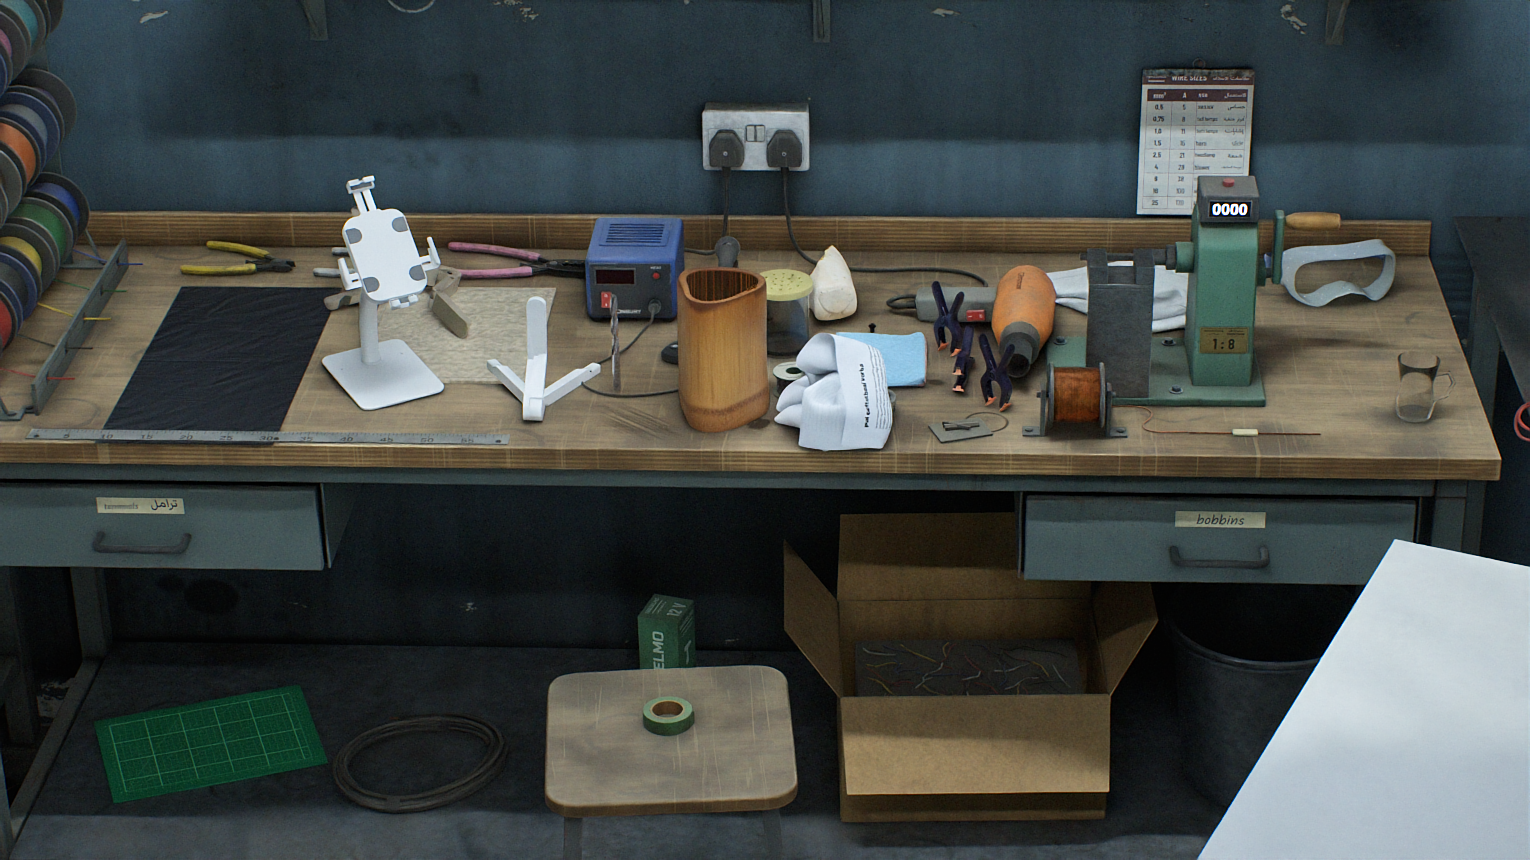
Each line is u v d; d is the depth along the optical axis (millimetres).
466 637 4526
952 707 3972
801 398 3704
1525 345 3738
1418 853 2403
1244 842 2420
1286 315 3970
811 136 4131
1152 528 3685
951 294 3942
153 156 4197
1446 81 4047
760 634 4496
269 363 3881
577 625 4506
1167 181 4112
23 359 3904
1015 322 3811
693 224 4174
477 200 4201
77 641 4566
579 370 3813
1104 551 3703
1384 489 3655
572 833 3540
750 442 3662
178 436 3696
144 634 4554
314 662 4462
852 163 4146
